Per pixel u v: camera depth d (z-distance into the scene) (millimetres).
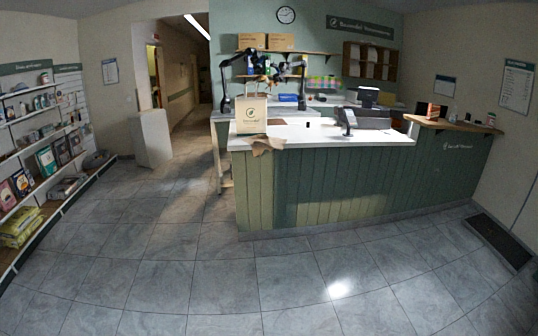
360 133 1688
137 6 2487
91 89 2941
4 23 993
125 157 3585
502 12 1141
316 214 1824
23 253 1289
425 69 2780
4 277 951
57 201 2061
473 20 1609
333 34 3062
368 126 1799
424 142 1632
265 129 1576
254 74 3261
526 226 1267
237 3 2715
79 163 2860
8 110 1250
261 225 1807
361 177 1708
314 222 1864
